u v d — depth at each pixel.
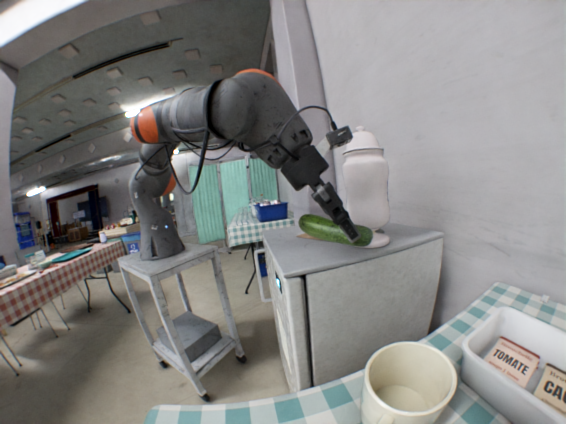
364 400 0.129
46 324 0.955
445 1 0.251
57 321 1.065
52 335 0.853
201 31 2.340
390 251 0.423
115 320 1.338
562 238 0.164
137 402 0.601
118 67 2.408
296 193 1.545
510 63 0.189
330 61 1.031
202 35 2.451
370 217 0.435
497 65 0.224
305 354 0.413
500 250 0.336
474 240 0.424
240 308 1.662
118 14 0.925
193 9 1.783
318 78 1.193
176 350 0.648
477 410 0.093
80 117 3.339
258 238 1.724
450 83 0.387
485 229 0.384
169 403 0.654
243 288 2.064
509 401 0.068
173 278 2.424
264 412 0.169
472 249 0.431
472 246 0.431
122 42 1.851
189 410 0.162
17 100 1.344
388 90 0.660
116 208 10.022
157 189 0.776
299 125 0.289
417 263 0.455
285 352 0.609
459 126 0.411
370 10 0.551
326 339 0.419
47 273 0.618
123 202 10.110
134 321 1.374
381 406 0.104
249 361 1.025
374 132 0.825
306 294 0.401
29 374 0.405
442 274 0.552
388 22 0.500
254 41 2.926
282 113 0.280
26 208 7.522
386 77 0.644
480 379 0.111
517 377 0.088
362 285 0.419
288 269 0.389
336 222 0.282
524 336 0.122
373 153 0.418
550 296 0.180
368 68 0.730
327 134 0.297
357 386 0.192
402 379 0.168
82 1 0.556
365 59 0.726
